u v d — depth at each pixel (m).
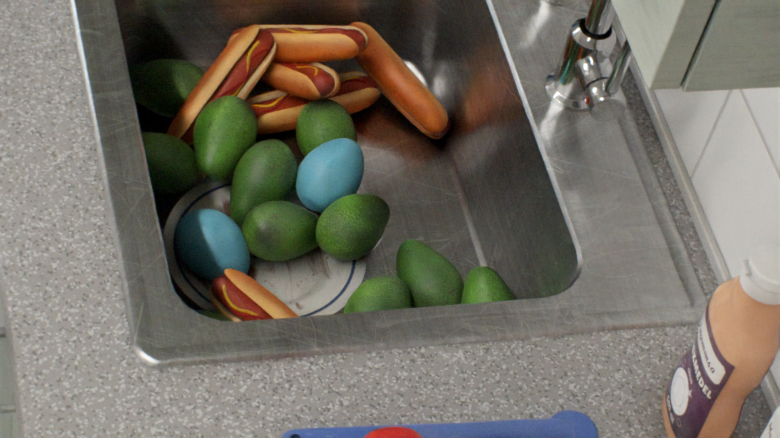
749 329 1.454
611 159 1.769
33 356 1.524
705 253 1.721
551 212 1.744
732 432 1.546
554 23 1.870
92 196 1.636
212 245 1.767
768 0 0.999
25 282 1.567
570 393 1.596
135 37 1.945
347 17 1.996
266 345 1.566
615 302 1.663
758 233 1.641
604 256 1.694
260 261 1.836
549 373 1.605
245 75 1.895
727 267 1.700
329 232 1.801
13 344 1.528
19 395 1.500
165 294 1.582
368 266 1.863
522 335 1.622
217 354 1.551
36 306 1.554
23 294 1.559
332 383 1.559
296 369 1.561
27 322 1.543
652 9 1.024
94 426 1.493
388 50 1.972
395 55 1.972
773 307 1.448
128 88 1.717
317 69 1.892
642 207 1.739
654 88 1.036
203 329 1.566
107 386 1.518
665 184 1.765
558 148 1.766
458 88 1.951
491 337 1.614
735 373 1.477
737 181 1.672
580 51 1.752
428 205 1.926
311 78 1.884
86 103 1.700
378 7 1.996
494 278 1.790
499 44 1.850
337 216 1.803
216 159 1.833
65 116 1.686
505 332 1.619
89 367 1.527
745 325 1.455
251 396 1.537
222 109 1.847
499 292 1.786
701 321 1.517
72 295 1.567
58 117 1.684
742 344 1.460
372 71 1.974
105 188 1.641
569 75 1.777
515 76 1.818
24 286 1.565
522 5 1.878
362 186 1.926
